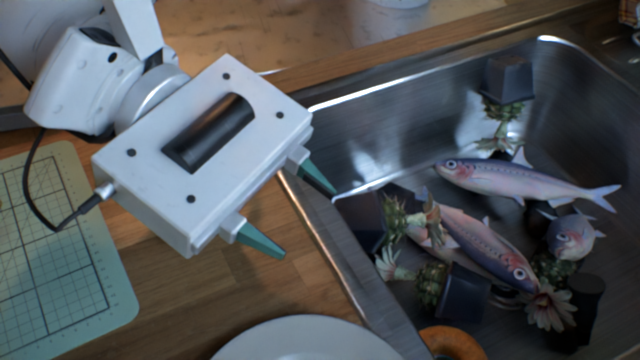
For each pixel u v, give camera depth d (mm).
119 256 507
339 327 455
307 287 494
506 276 614
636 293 699
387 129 739
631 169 731
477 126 837
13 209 534
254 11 984
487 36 757
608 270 720
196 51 900
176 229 351
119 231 525
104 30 371
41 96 339
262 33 941
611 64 729
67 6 399
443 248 672
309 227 533
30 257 500
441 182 809
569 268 649
